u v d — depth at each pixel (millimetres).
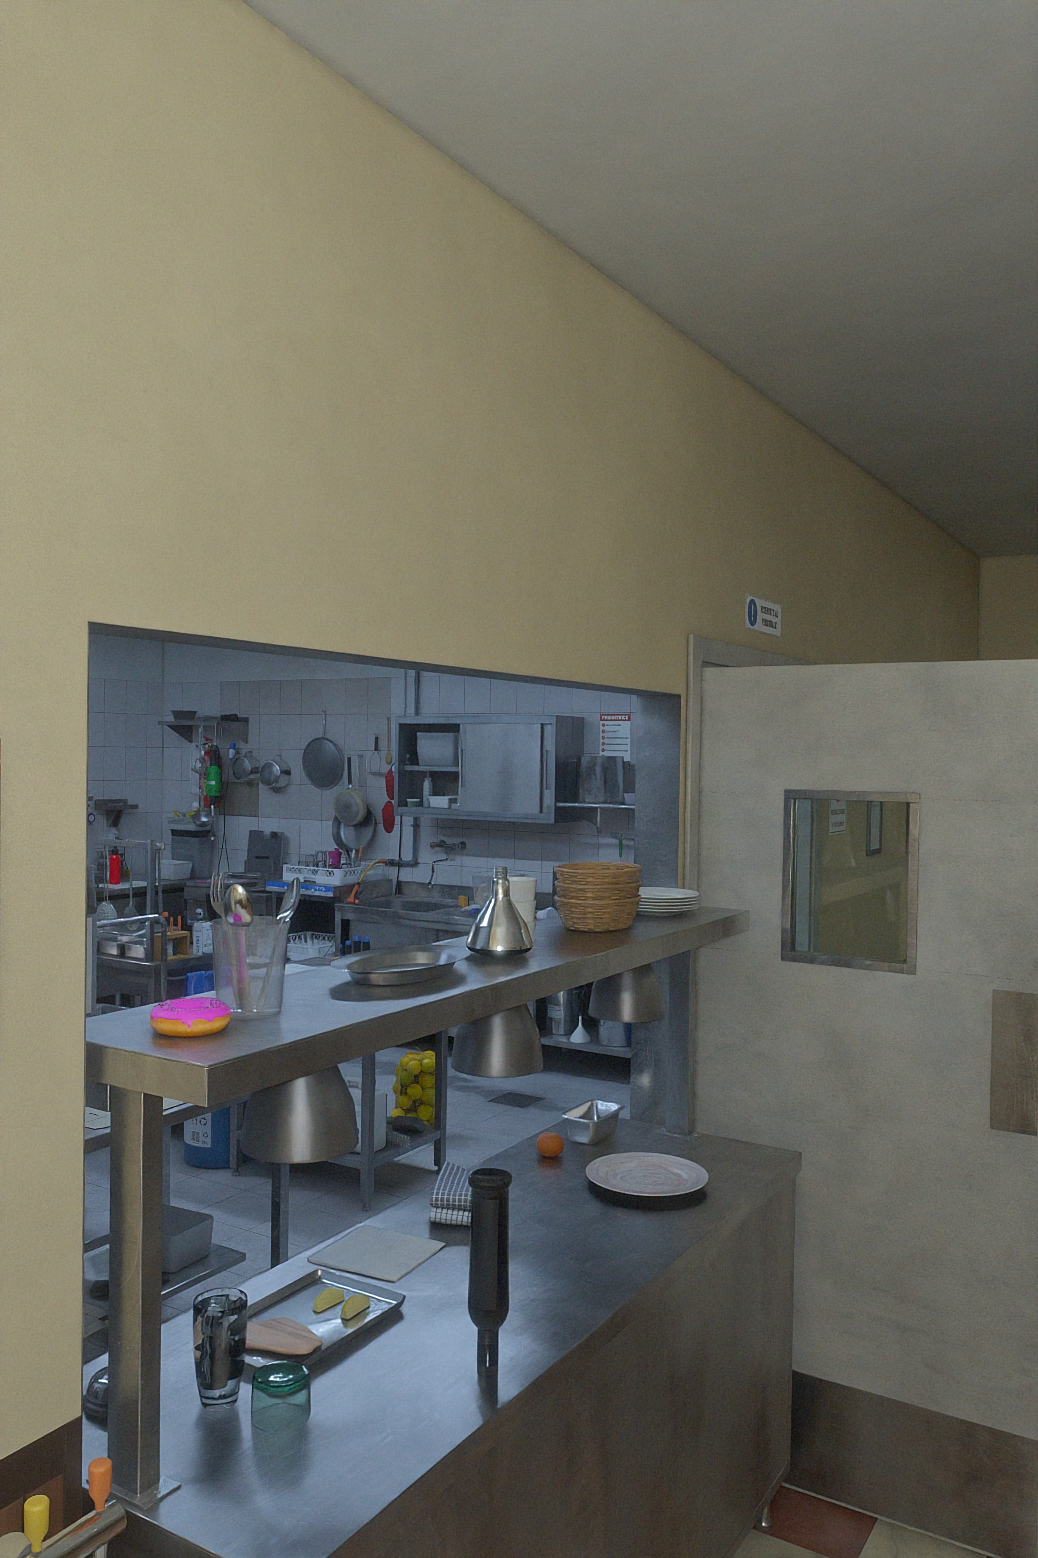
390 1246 2286
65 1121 1490
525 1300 2077
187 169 1623
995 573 6222
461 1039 2224
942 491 4733
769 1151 2884
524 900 2352
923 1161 2841
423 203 2077
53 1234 1478
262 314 1750
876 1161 2899
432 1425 1687
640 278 2667
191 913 8420
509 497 2336
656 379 2889
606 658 2699
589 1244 2319
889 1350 2886
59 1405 1491
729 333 3005
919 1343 2849
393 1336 1942
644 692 2964
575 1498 1956
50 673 1457
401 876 8244
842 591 4216
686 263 2583
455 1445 1639
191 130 1627
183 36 1612
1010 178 2185
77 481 1484
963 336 3001
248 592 1739
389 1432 1668
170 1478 1549
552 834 7617
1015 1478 2739
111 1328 1536
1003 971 2745
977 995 2774
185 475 1632
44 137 1433
